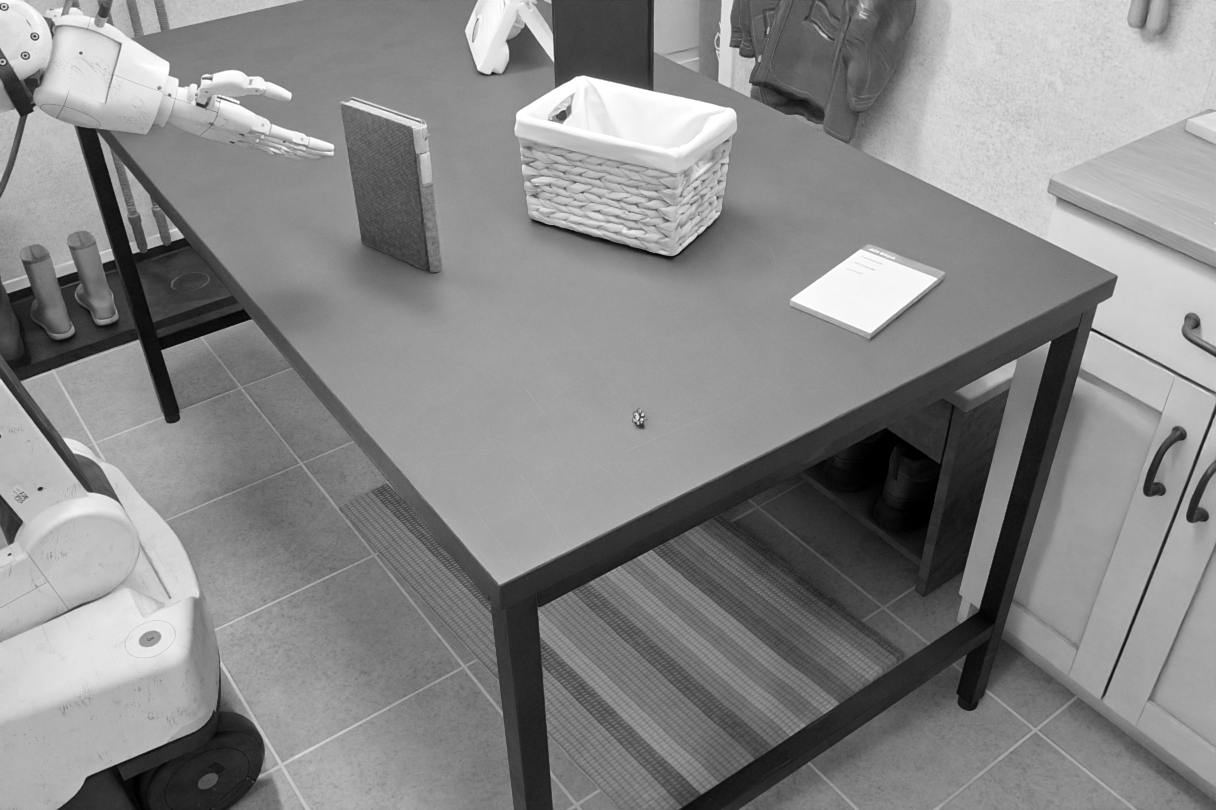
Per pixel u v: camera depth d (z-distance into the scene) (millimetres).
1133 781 1728
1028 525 1593
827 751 1783
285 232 1459
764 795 1721
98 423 2470
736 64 2474
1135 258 1418
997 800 1707
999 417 1868
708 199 1432
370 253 1413
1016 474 1557
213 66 1936
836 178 1565
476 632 1972
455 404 1164
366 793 1730
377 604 2041
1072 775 1739
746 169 1590
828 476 2164
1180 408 1443
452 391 1182
